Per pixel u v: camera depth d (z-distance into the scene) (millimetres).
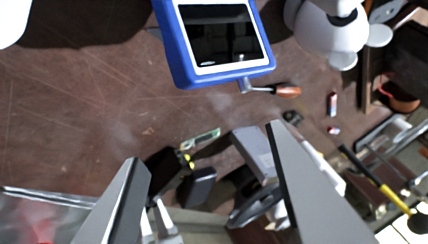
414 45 539
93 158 407
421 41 536
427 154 999
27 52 267
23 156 344
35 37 262
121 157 436
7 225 709
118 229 82
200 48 217
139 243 430
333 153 1025
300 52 490
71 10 261
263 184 490
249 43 241
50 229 808
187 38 214
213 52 221
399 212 6216
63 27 268
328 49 366
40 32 261
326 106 706
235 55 230
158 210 505
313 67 546
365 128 1008
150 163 486
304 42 383
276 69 488
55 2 251
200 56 215
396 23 553
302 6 378
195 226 3375
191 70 207
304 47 393
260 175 493
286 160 79
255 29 248
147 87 367
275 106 575
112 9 278
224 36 230
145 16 300
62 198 774
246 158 518
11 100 291
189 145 508
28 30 255
